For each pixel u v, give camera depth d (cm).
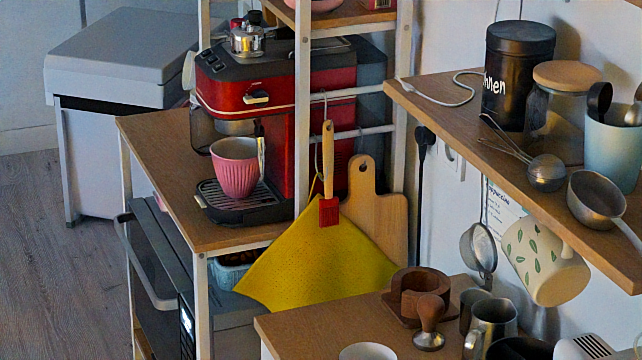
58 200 400.2
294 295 204.8
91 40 365.9
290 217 203.3
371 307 182.4
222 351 213.3
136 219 244.2
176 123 242.3
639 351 140.2
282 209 202.0
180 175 219.8
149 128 239.8
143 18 386.8
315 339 174.1
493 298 168.1
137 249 248.5
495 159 146.0
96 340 323.3
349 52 195.3
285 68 191.0
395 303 181.7
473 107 161.5
